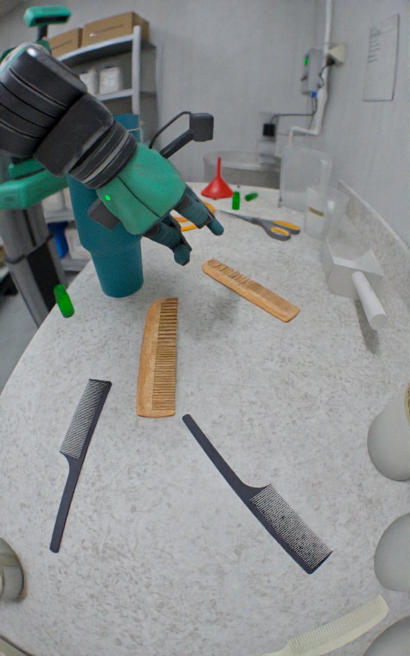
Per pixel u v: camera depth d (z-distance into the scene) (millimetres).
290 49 909
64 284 975
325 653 75
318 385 293
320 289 425
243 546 170
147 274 431
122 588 130
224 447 240
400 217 447
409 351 335
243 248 505
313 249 525
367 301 314
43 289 867
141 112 1306
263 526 183
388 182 479
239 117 1315
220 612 122
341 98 673
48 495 180
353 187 691
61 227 1731
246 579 147
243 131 1384
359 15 307
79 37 640
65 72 87
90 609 105
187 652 86
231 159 1402
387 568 121
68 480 195
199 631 105
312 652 78
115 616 106
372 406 272
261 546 170
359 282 353
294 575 147
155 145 1463
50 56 75
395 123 390
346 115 662
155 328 338
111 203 196
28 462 199
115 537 166
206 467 224
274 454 235
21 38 609
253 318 367
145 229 211
